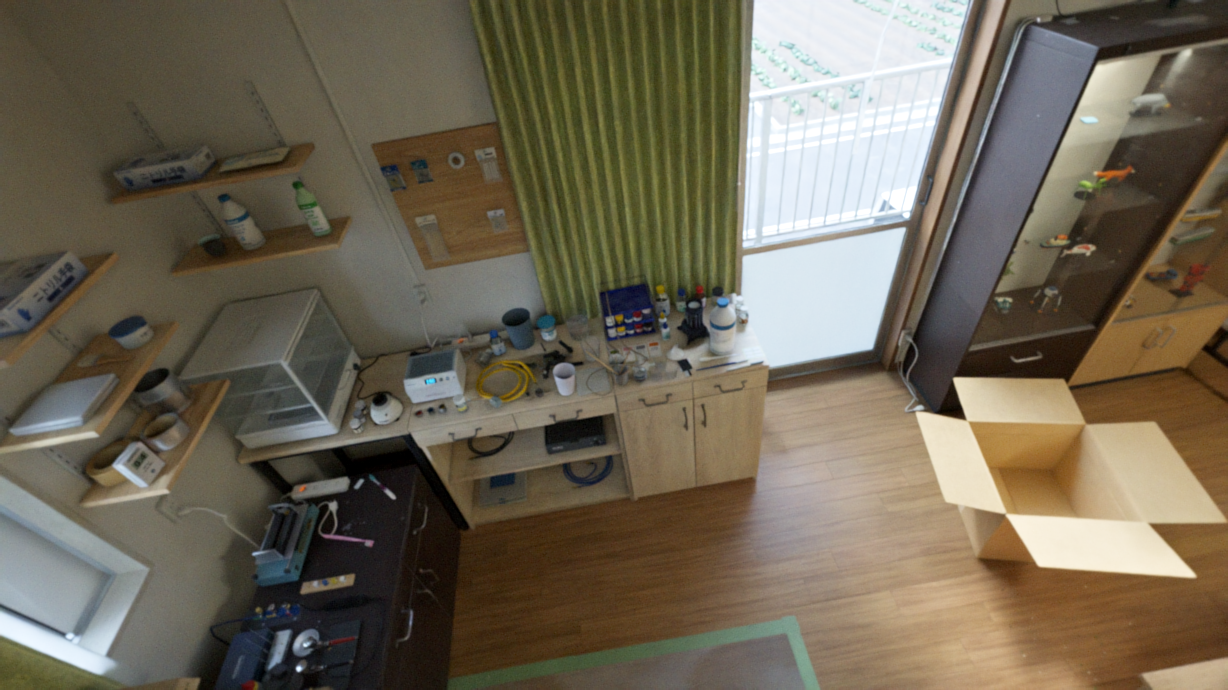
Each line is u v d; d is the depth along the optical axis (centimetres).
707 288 233.5
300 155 167.8
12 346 110.8
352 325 227.1
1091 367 252.5
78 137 159.1
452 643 216.0
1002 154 193.9
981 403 227.0
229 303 211.1
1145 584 200.2
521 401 200.5
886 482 242.9
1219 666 119.9
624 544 237.2
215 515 185.2
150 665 152.2
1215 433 240.1
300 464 238.2
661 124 181.3
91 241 157.3
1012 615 198.4
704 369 200.6
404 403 207.5
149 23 150.3
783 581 217.3
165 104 164.0
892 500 236.4
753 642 202.7
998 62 186.7
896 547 221.5
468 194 192.9
